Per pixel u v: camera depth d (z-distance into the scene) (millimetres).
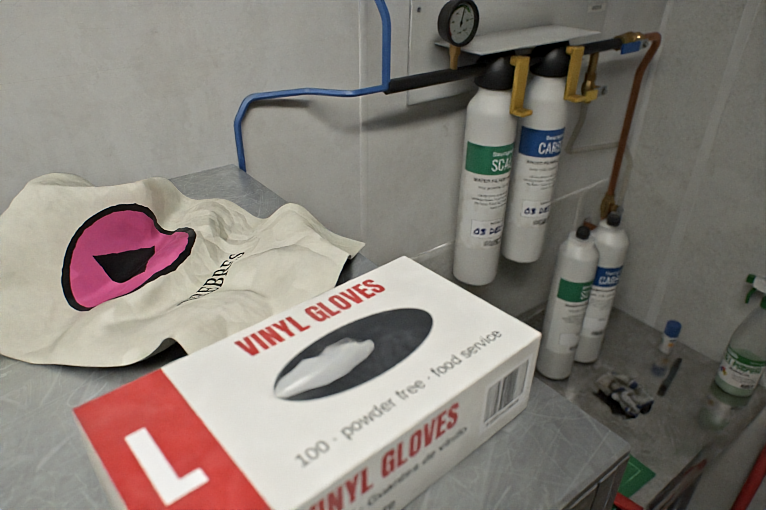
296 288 464
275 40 744
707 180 1324
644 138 1415
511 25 989
